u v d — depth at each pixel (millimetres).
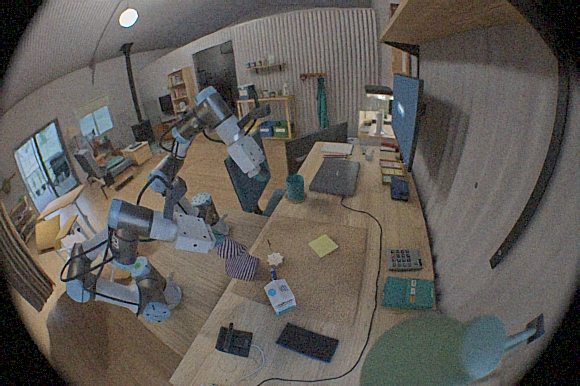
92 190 2757
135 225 286
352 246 642
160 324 440
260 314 461
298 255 636
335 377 282
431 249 618
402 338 99
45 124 1701
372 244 640
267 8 4945
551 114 76
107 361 432
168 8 2791
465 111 419
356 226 726
